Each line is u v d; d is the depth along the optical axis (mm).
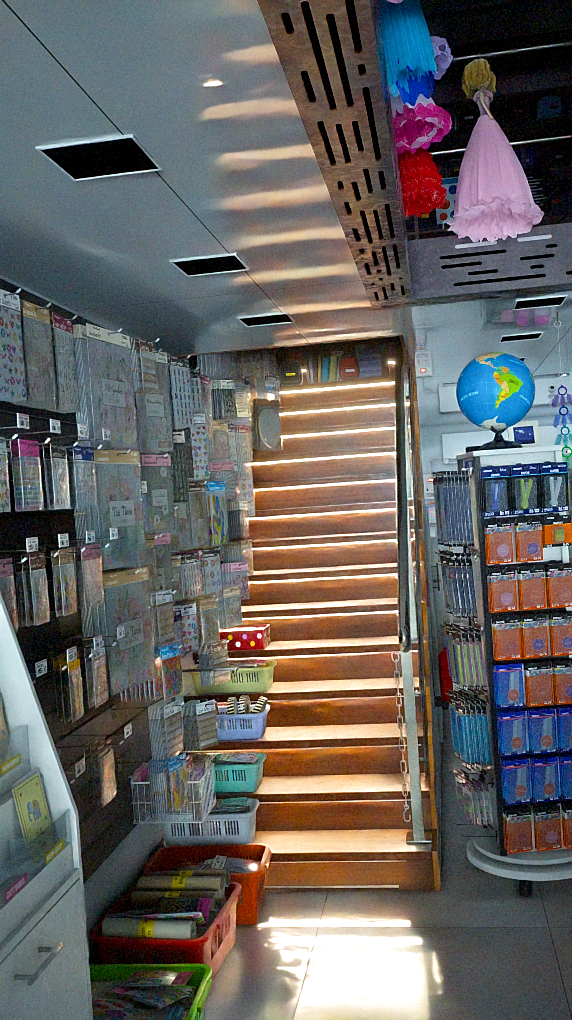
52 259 2719
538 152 7996
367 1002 2910
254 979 3099
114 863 3442
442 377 6292
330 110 1797
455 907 3525
